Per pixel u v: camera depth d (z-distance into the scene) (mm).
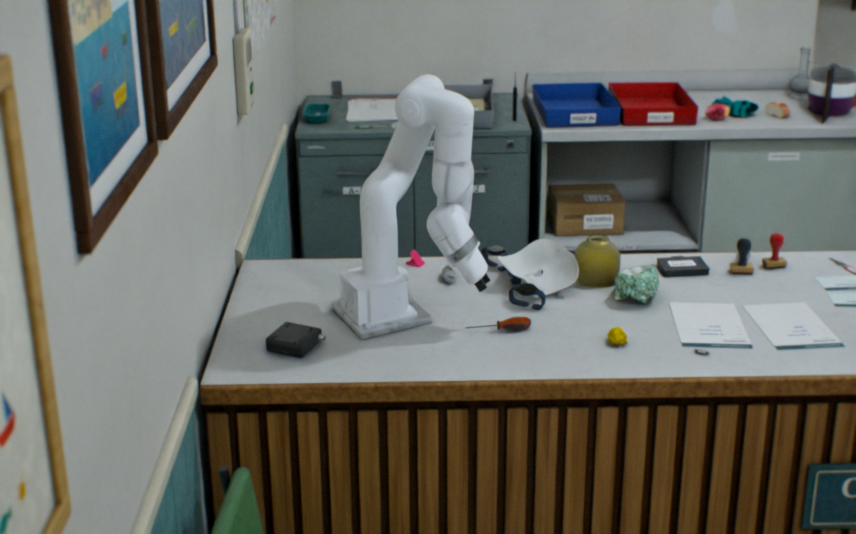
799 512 2300
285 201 3784
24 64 1262
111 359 1610
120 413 1656
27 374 1237
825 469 2257
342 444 2236
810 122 3856
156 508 1800
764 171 3877
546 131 3800
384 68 4246
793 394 2181
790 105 4060
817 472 2259
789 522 2321
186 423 2044
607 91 4030
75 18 1429
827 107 3839
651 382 2169
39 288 1252
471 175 2302
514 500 2284
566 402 2221
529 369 2215
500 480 2281
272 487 2268
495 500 2284
